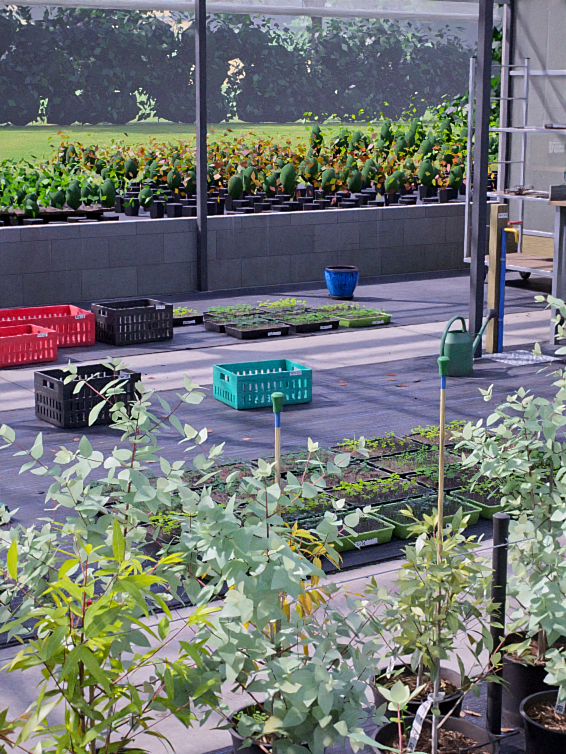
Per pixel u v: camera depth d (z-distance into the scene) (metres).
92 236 9.989
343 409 6.675
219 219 10.543
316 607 2.998
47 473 2.572
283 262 10.929
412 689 3.192
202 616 2.340
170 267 10.383
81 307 9.727
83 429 6.264
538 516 3.216
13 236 9.660
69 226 9.877
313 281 11.108
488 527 4.887
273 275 10.899
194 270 10.500
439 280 11.176
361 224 11.281
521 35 11.798
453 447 5.782
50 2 9.529
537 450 5.598
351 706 2.341
